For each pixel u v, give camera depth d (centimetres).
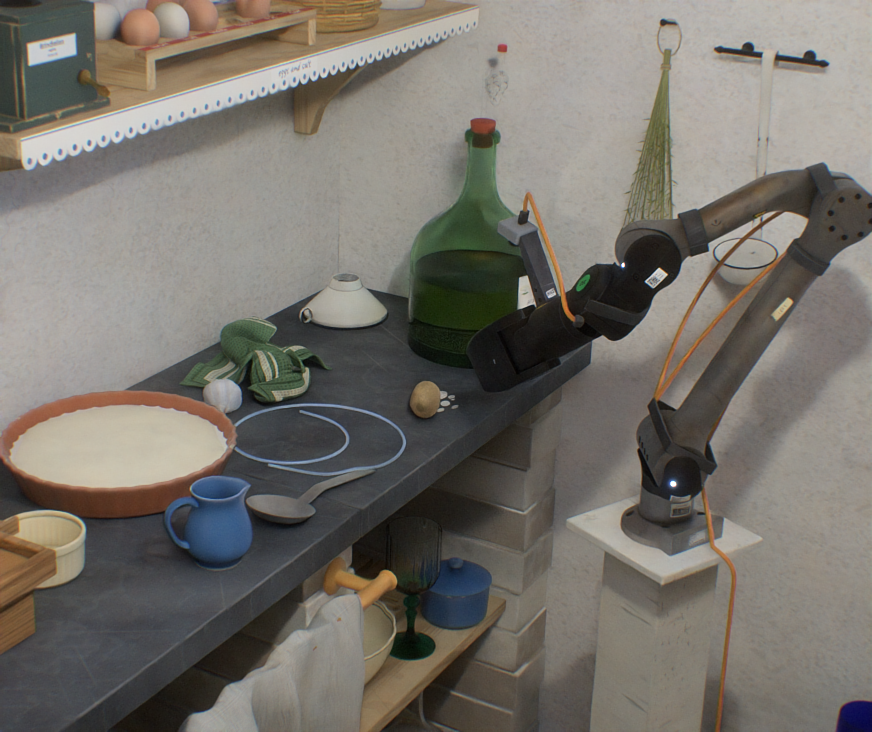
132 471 193.9
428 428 217.0
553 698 275.2
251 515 192.5
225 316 243.6
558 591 267.8
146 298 225.8
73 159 206.6
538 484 254.6
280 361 224.0
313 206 258.2
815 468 238.1
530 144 244.4
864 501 235.9
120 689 159.3
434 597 247.6
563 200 244.7
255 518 191.9
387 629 236.5
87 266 213.3
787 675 251.3
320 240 262.3
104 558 181.9
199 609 172.7
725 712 259.0
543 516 258.5
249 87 194.2
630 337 246.2
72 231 209.3
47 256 206.2
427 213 257.1
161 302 229.0
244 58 200.5
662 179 232.9
